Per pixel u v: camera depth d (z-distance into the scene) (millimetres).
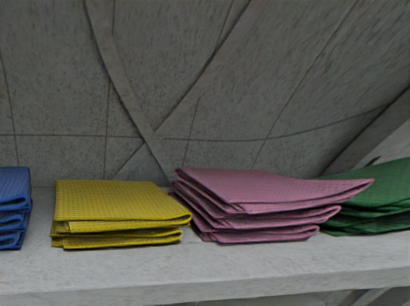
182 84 396
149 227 302
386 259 301
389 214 358
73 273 261
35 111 388
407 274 299
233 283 270
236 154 475
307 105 453
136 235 303
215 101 417
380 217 354
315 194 315
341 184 318
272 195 317
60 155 435
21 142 413
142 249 304
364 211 345
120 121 414
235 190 325
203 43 379
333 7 405
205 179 353
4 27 343
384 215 357
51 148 426
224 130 445
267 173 395
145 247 308
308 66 426
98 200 329
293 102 445
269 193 324
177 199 400
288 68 420
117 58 358
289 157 497
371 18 423
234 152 472
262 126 453
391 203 336
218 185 335
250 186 344
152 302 271
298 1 391
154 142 432
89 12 337
